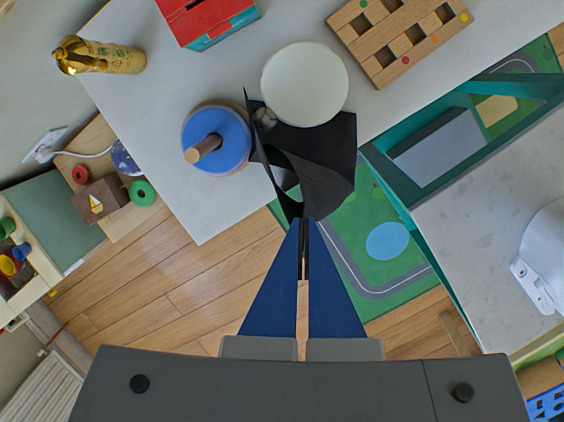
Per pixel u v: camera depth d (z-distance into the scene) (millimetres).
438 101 951
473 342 1494
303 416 84
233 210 531
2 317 987
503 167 444
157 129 498
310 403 87
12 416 1105
